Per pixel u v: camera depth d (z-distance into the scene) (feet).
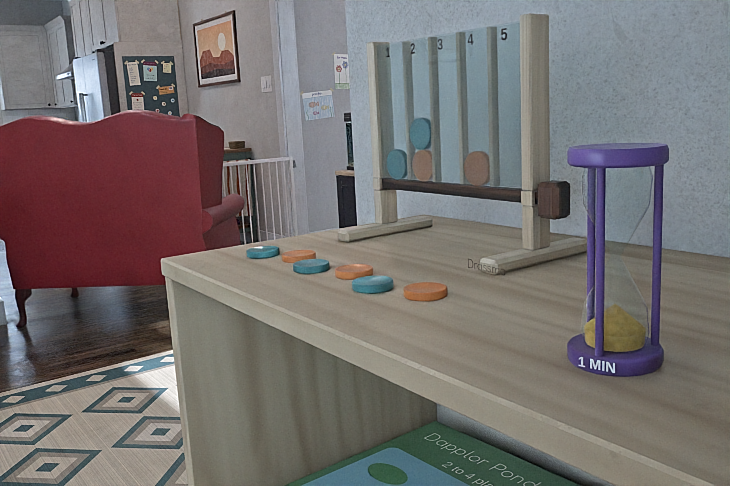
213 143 12.434
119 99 21.437
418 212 2.995
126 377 10.159
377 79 2.404
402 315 1.533
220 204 12.979
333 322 1.509
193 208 12.122
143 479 7.242
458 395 1.153
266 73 18.087
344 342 1.424
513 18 2.413
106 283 12.713
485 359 1.244
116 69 21.250
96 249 12.509
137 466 7.522
